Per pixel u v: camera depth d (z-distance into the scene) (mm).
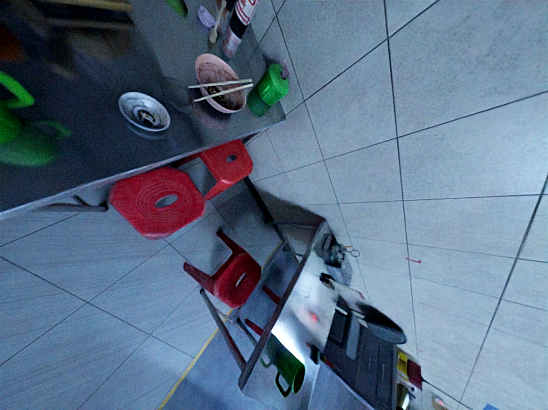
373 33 395
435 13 327
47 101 222
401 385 1342
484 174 429
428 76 384
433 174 499
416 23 348
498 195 437
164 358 843
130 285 758
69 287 624
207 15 395
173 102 345
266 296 1444
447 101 390
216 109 424
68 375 611
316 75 528
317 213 990
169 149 334
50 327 587
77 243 645
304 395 664
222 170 727
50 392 579
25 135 208
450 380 1276
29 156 209
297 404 623
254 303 1333
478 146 404
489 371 916
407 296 952
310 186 877
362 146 578
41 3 223
